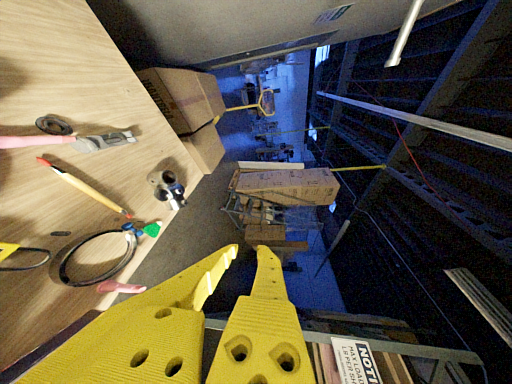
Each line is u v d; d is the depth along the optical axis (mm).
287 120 15955
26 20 195
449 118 3273
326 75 10099
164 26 885
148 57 1395
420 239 3969
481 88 2731
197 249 2010
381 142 5458
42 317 185
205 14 837
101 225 254
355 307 8734
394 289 5156
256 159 8428
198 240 2054
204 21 914
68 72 231
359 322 2695
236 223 3272
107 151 274
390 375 1138
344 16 1276
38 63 202
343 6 1065
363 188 6668
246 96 5301
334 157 9491
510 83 2395
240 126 5262
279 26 1227
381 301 6097
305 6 963
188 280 67
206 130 1366
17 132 180
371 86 5703
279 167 4103
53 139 188
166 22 845
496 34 2368
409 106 4202
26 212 181
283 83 13301
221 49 1575
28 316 175
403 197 4561
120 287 238
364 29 1861
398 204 4944
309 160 14296
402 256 4991
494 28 2321
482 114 2555
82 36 253
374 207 6249
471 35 2387
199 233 2094
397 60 466
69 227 216
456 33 3011
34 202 187
